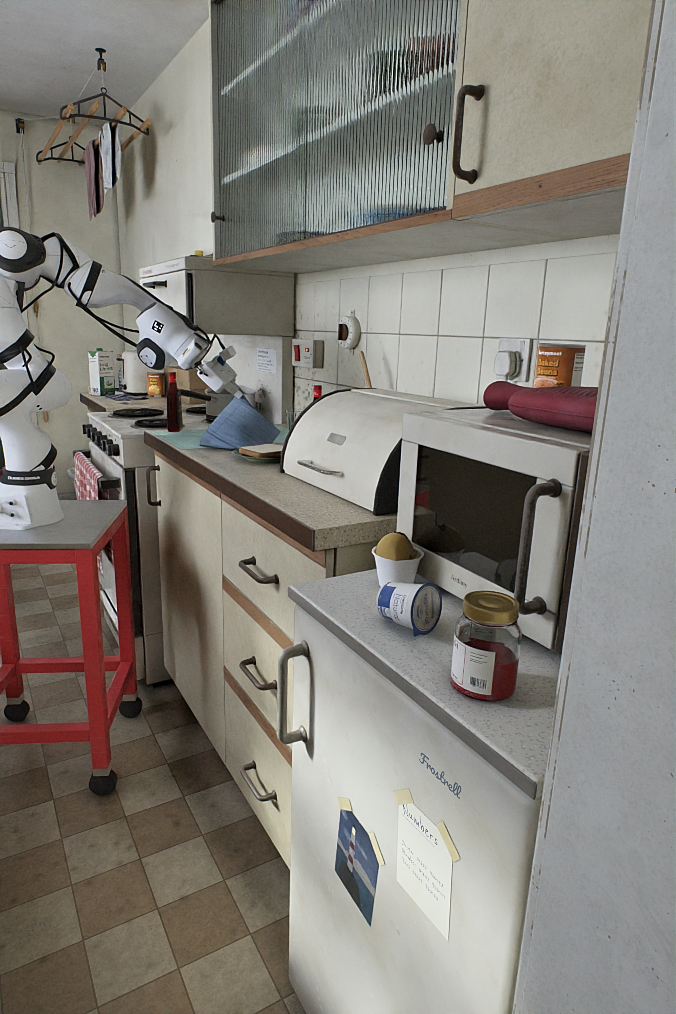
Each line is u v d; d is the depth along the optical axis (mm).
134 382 2813
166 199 3190
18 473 1569
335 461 1237
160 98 3104
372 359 1751
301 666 982
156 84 3135
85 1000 1177
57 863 1473
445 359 1490
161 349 1622
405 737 750
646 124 343
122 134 3782
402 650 790
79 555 1501
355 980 935
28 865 1465
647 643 368
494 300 1336
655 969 387
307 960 1088
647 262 344
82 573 1513
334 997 1007
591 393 818
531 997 486
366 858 864
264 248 1598
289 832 1331
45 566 3250
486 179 929
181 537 1800
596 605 396
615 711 392
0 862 1470
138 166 3561
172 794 1701
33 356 1562
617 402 369
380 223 1167
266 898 1400
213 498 1525
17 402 1506
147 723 2000
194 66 2676
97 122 3839
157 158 3246
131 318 4065
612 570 384
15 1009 1158
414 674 736
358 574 1032
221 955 1270
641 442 358
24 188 3793
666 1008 383
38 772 1767
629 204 356
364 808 856
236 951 1279
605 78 751
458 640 688
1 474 1607
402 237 1205
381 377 1723
